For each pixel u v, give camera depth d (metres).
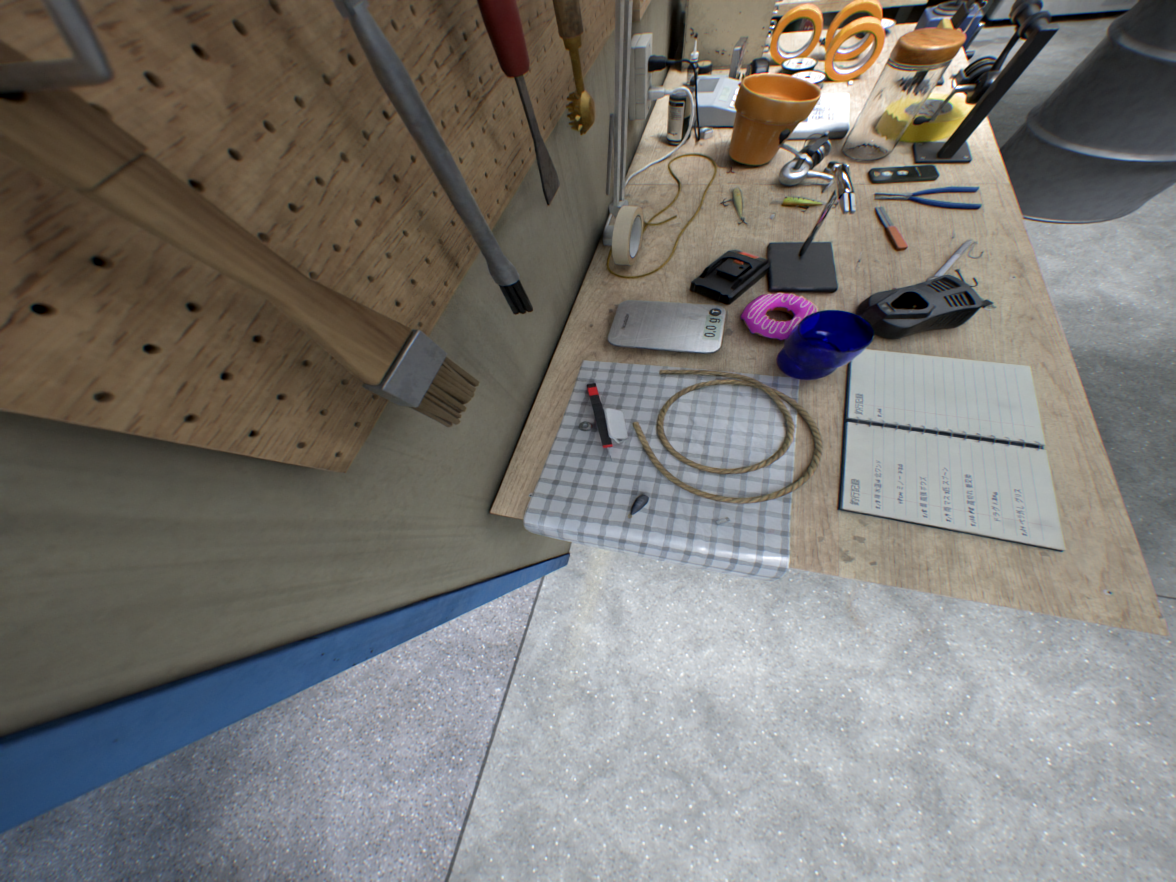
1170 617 0.887
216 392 0.149
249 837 0.892
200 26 0.123
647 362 0.556
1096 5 2.150
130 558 0.152
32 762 0.133
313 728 0.981
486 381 0.408
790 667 0.926
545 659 0.994
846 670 0.910
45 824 0.950
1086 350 1.231
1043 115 1.359
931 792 0.797
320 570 0.245
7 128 0.076
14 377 0.102
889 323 0.502
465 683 0.989
